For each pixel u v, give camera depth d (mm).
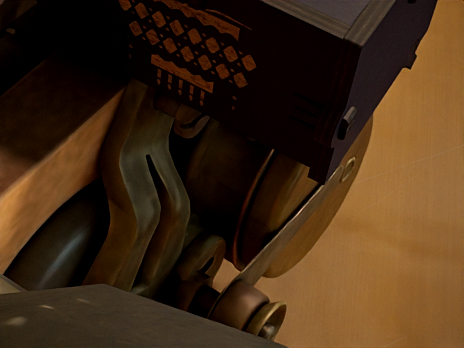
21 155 208
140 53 211
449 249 342
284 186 253
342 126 195
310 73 190
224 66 201
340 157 211
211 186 260
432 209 351
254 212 257
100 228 228
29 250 218
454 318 326
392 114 376
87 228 225
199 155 259
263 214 256
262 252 253
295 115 200
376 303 327
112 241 224
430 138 370
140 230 224
